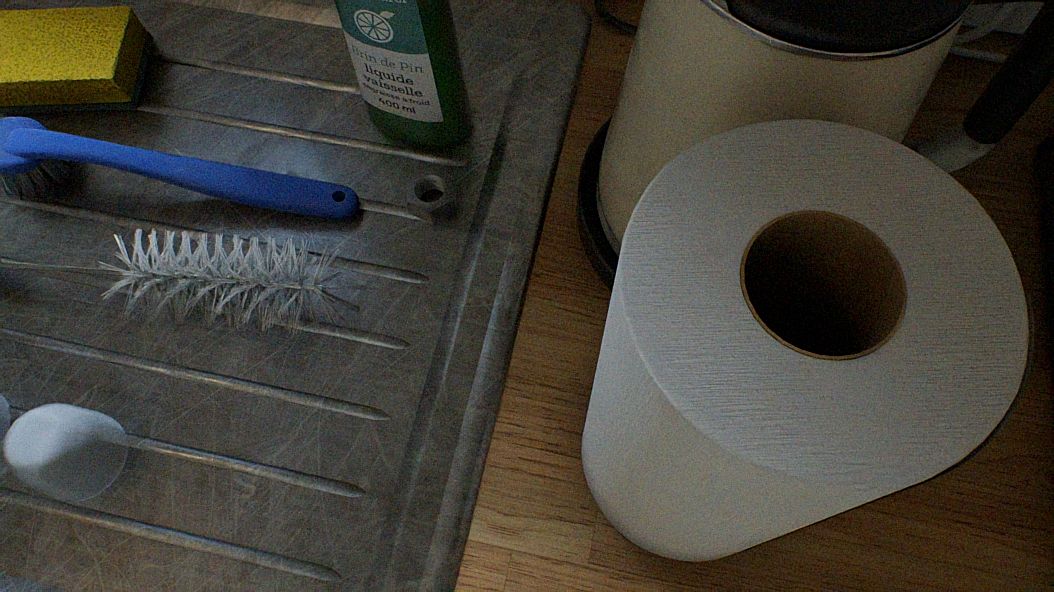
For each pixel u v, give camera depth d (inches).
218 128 20.37
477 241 18.61
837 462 7.47
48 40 19.92
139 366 17.48
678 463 8.99
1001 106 14.52
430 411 16.82
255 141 20.18
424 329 17.90
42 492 16.37
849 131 9.12
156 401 17.21
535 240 18.55
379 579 15.42
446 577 15.30
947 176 8.84
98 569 15.70
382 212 19.22
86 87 19.67
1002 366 7.87
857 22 10.26
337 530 16.00
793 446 7.53
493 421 16.74
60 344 17.68
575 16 21.52
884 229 8.55
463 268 18.44
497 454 16.50
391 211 19.16
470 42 21.41
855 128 9.14
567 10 21.62
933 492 16.09
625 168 15.37
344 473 16.50
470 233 18.92
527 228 18.65
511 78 21.00
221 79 21.06
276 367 17.53
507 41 21.24
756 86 11.32
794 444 7.54
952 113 20.22
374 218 19.17
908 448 7.52
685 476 9.21
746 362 7.91
